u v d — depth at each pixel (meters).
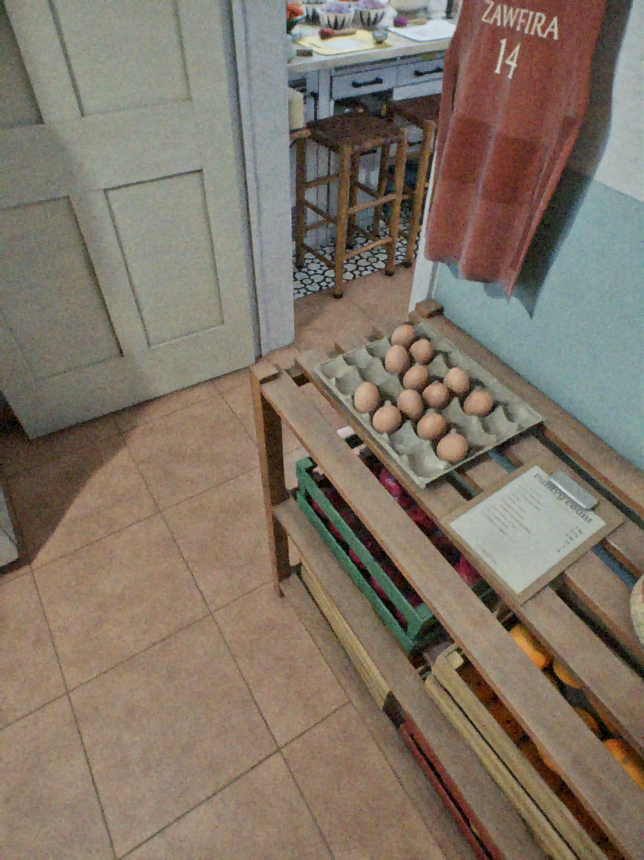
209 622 1.523
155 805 1.237
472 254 0.838
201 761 1.297
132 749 1.311
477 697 0.887
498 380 0.917
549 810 0.742
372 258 2.830
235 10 1.406
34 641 1.479
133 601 1.560
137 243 1.670
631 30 0.608
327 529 1.109
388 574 1.025
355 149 2.115
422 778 1.197
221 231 1.768
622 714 0.593
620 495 0.803
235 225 1.778
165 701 1.384
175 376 2.081
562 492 0.783
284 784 1.269
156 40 1.347
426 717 0.933
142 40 1.333
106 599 1.562
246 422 2.036
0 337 1.642
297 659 1.460
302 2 2.303
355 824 1.221
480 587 0.949
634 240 0.697
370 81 2.441
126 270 1.711
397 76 2.497
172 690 1.402
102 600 1.560
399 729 1.231
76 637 1.488
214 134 1.553
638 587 0.648
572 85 0.635
